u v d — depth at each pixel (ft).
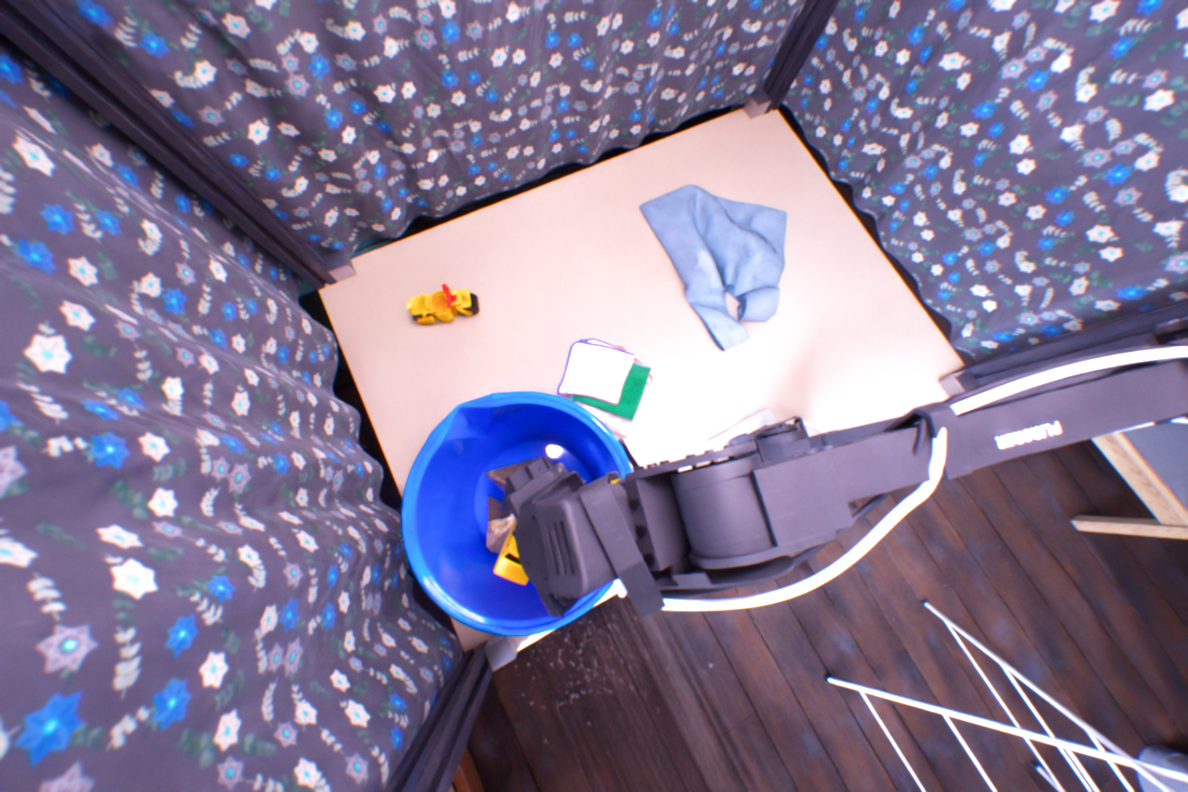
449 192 2.636
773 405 2.591
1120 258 1.966
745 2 2.433
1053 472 5.462
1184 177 1.682
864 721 4.604
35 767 0.623
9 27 1.119
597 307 2.679
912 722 4.631
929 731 4.620
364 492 2.146
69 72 1.247
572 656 4.579
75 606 0.736
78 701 0.692
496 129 2.356
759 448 2.018
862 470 0.794
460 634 2.171
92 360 1.041
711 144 3.059
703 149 3.043
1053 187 2.048
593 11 2.002
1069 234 2.057
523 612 1.506
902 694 4.695
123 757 0.734
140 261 1.313
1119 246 1.949
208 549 1.056
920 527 5.173
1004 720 4.696
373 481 2.229
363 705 1.357
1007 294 2.444
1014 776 4.564
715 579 0.779
